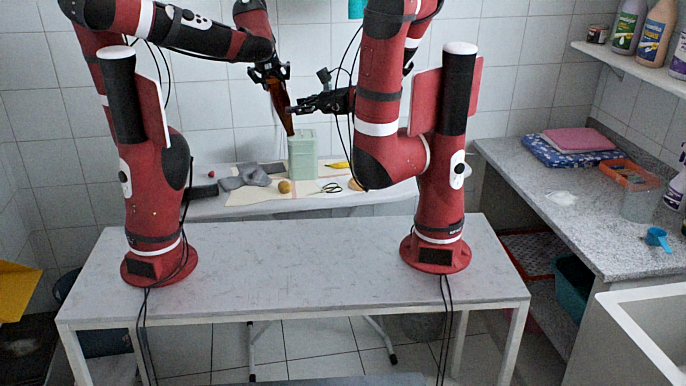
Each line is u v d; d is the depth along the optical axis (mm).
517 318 1432
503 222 2514
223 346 2439
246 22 1360
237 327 2544
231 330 2526
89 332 2050
